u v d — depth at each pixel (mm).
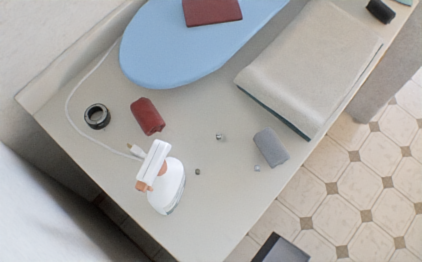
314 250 1615
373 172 1765
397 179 1749
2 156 727
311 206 1698
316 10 972
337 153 1806
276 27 993
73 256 548
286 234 1646
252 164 834
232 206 795
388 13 959
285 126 872
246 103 896
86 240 754
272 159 787
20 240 401
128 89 911
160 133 863
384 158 1795
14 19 666
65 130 865
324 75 878
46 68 833
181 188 751
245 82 852
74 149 846
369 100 1663
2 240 351
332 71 885
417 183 1739
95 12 856
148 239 1634
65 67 870
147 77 827
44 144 1034
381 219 1668
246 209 792
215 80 922
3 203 464
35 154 1026
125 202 796
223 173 825
